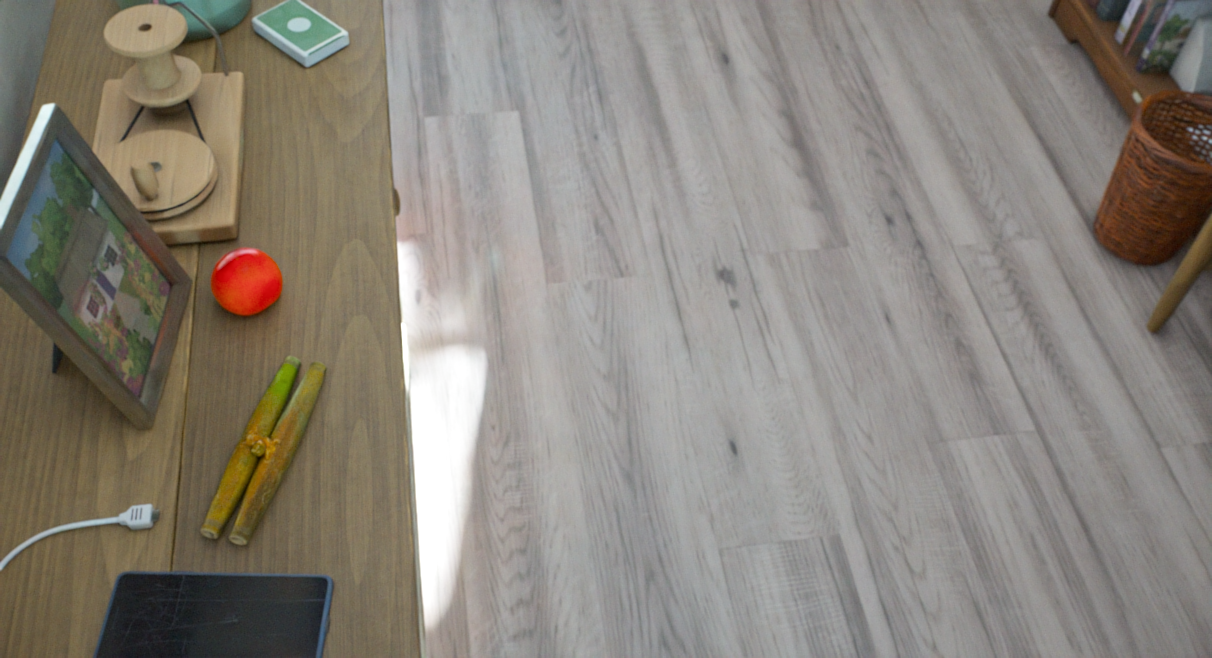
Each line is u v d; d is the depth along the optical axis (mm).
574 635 1654
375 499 878
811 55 2526
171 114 1095
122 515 851
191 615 803
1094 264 2167
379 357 963
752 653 1650
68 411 915
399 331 983
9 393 923
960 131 2389
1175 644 1689
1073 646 1680
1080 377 1995
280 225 1053
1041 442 1905
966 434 1908
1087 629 1698
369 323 986
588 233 2156
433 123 2328
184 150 1043
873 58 2529
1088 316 2084
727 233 2173
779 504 1807
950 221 2221
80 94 1152
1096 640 1687
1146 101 2046
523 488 1803
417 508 1598
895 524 1794
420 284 2058
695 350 1992
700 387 1943
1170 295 1991
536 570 1716
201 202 1030
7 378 932
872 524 1792
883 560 1754
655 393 1931
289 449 882
